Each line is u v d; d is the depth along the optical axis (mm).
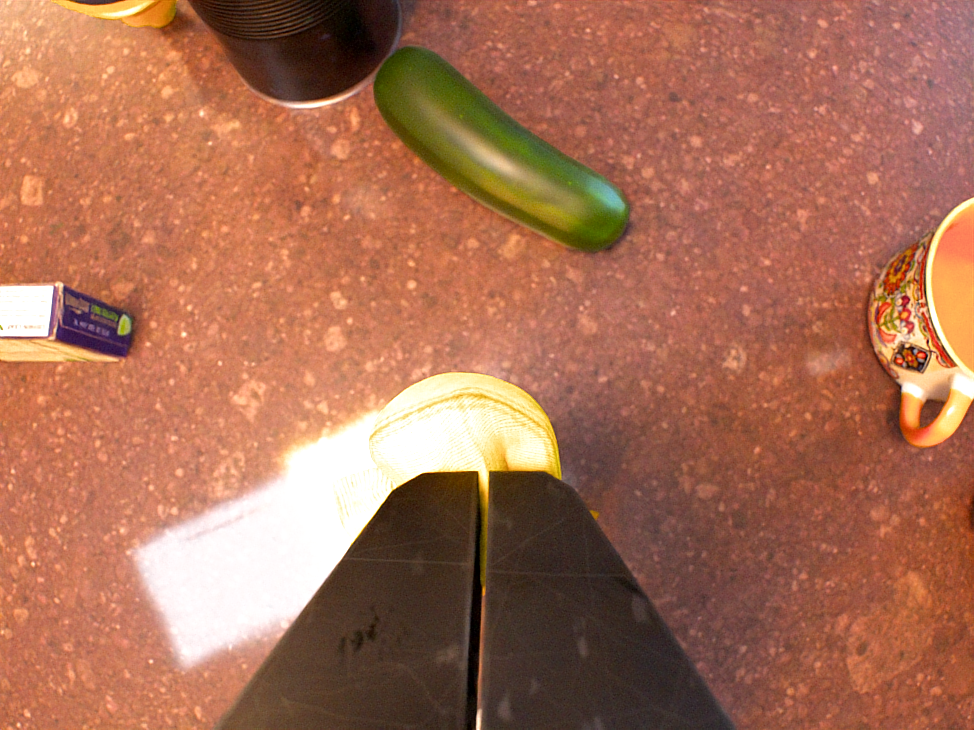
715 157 396
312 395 387
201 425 388
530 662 102
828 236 388
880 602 363
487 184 359
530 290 390
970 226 331
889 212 389
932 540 366
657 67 404
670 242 391
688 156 396
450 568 118
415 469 150
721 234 390
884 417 375
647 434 379
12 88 419
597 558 119
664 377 382
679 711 94
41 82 419
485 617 109
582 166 361
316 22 332
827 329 382
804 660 361
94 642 375
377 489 371
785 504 372
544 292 390
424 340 389
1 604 379
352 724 94
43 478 387
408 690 98
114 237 403
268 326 393
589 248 368
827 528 369
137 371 393
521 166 353
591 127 400
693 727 91
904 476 371
